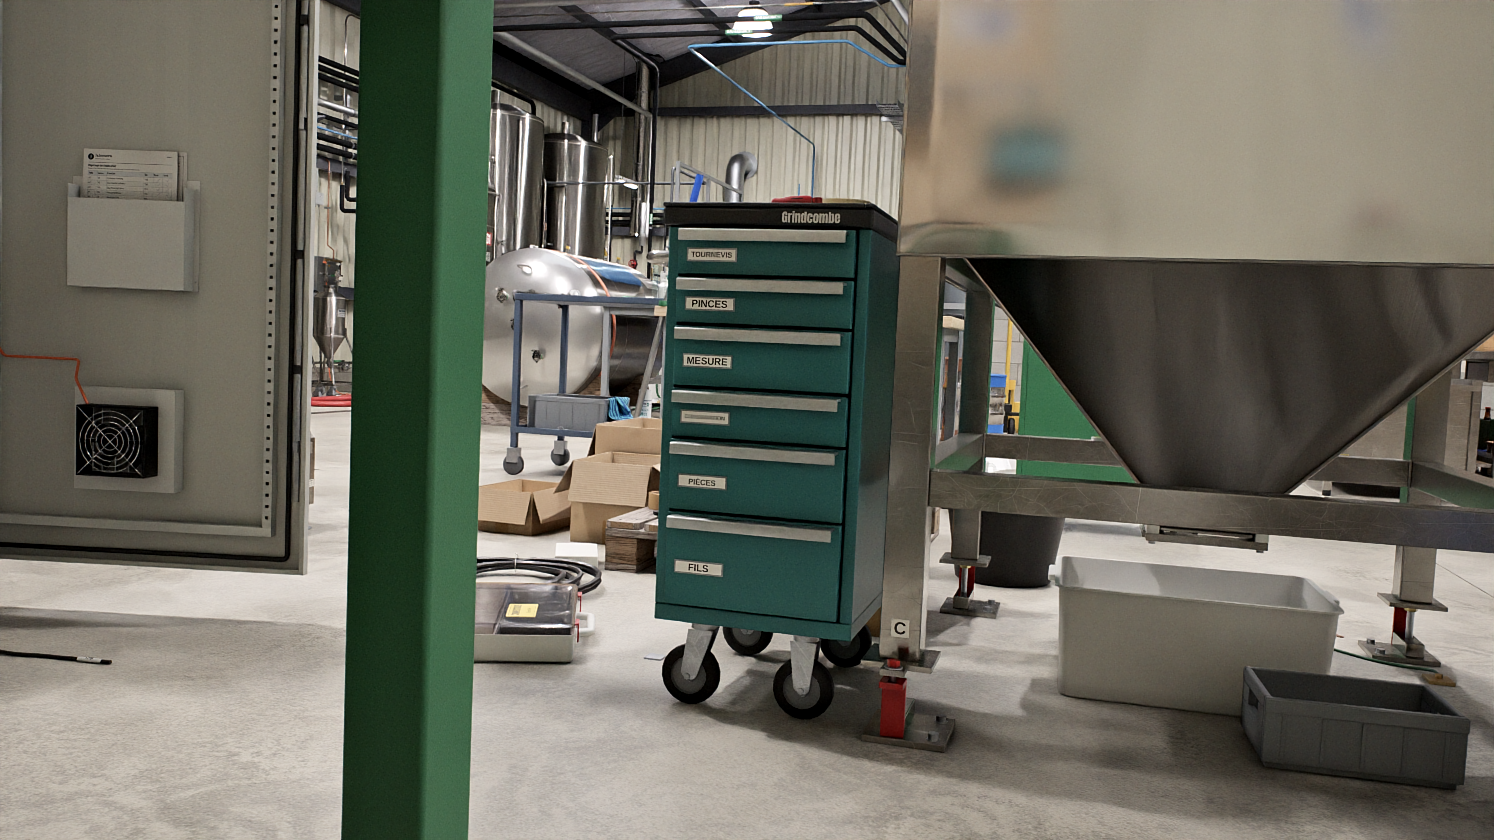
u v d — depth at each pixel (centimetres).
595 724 195.9
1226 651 215.3
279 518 253.9
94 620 248.3
